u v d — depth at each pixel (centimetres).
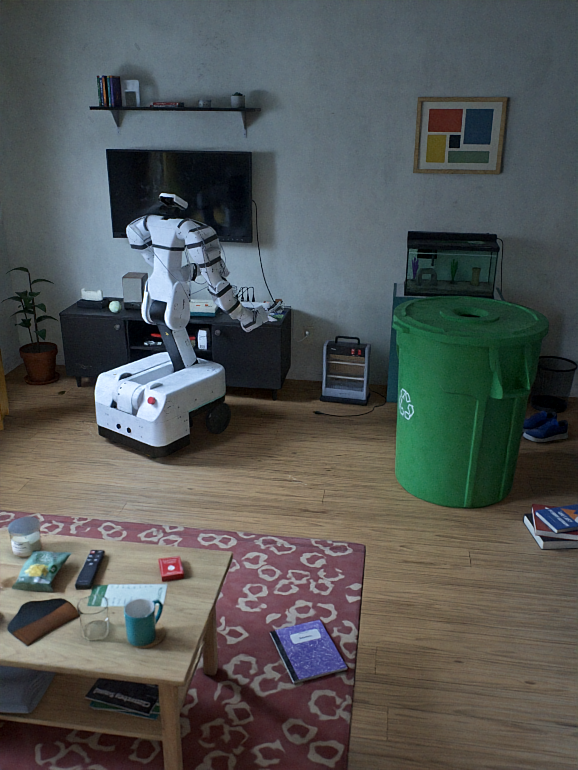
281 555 297.9
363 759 206.8
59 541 231.6
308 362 481.2
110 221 466.1
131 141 445.5
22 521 225.1
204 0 410.4
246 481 356.0
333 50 409.9
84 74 435.1
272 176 440.4
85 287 485.5
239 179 434.3
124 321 441.0
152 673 179.0
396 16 398.9
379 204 437.0
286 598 272.4
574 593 277.3
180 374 387.6
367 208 438.9
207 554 225.7
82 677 215.9
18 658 183.3
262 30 411.6
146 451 372.0
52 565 212.5
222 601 270.5
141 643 186.1
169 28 418.6
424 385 319.0
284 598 272.4
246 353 436.5
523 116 407.6
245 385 444.4
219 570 218.2
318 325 470.7
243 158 429.5
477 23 394.2
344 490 348.7
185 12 414.2
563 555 300.4
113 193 449.0
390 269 450.4
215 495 343.2
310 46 410.9
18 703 198.7
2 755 206.5
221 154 430.5
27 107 447.4
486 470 326.2
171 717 188.8
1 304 481.2
